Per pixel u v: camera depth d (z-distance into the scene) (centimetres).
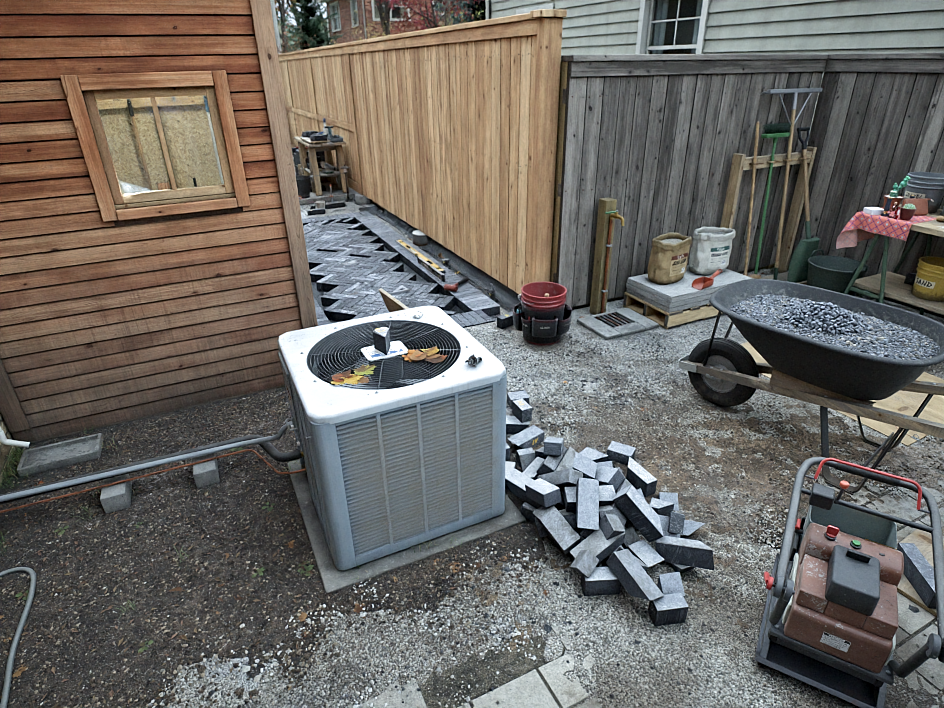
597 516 216.3
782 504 246.8
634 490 222.1
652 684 176.4
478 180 485.0
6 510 237.7
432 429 206.6
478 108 458.2
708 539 229.8
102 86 248.5
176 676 181.3
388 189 716.8
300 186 831.2
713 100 416.4
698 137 424.5
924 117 396.7
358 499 204.9
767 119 447.5
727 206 454.5
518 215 436.2
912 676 176.5
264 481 266.8
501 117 428.1
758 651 183.8
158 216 281.5
